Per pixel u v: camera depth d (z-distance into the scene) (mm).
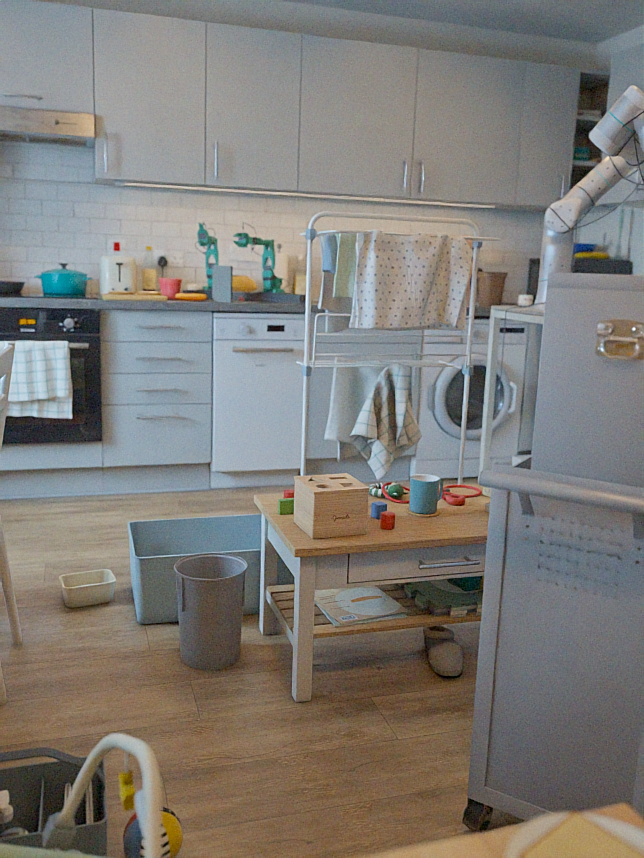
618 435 1314
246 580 2490
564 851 733
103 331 3555
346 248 2473
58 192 3914
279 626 2450
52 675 2116
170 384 3688
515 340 4172
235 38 3709
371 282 2368
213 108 3741
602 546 1348
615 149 2350
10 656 2208
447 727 1940
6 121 3468
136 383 3642
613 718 1381
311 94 3859
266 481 3993
